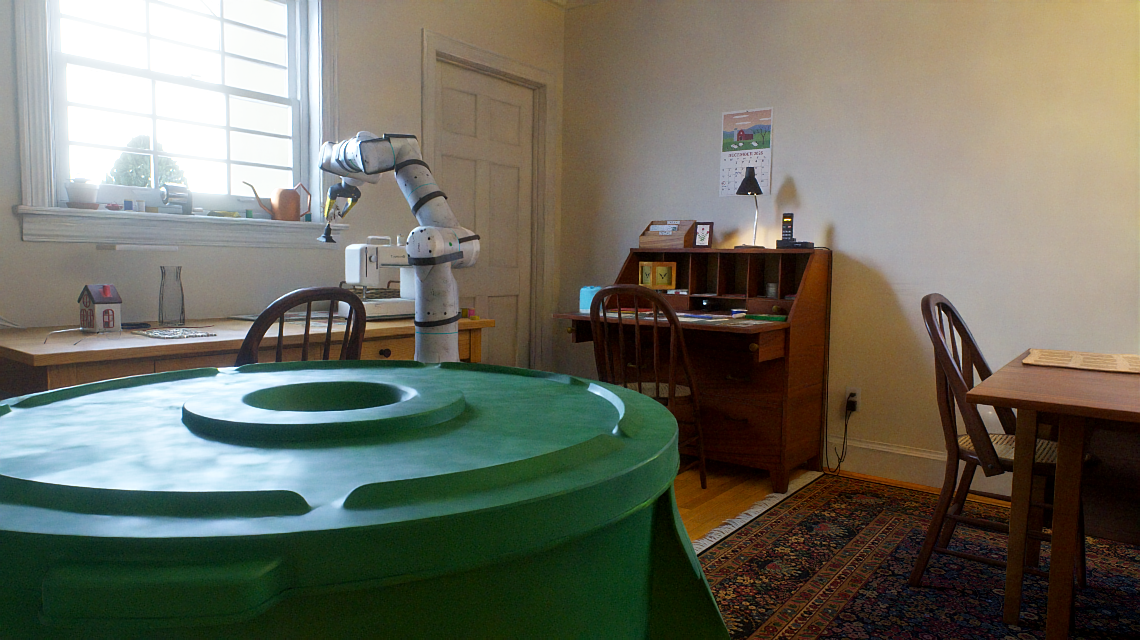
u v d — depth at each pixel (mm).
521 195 4390
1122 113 2845
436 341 2099
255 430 607
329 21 3196
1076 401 1507
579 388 880
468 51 3851
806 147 3604
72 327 2398
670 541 703
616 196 4303
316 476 510
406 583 446
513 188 4337
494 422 688
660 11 4062
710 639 712
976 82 3143
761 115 3732
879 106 3388
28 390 1979
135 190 2689
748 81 3770
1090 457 2163
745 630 2015
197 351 2070
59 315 2475
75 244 2499
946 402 2222
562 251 4570
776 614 2111
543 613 507
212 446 584
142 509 432
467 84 3990
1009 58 3065
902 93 3325
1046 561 2529
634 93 4192
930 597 2237
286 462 543
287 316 2872
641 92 4163
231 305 2942
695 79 3953
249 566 391
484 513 450
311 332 2380
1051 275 3013
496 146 4197
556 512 484
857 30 3430
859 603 2189
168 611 372
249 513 432
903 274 3361
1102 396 1572
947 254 3245
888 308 3408
